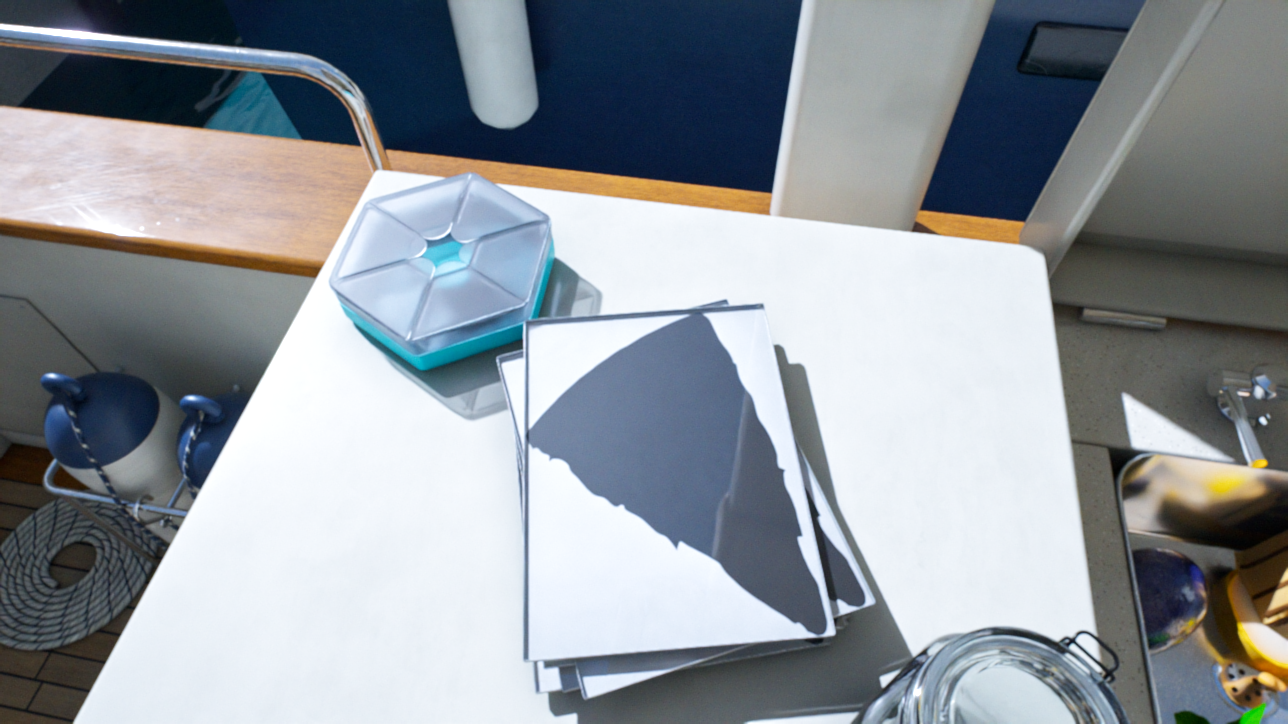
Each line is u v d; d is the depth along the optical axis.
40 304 1.291
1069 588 0.579
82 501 1.729
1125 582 0.682
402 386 0.691
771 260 0.766
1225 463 0.742
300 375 0.699
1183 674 0.784
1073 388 0.794
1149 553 0.775
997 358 0.695
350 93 0.936
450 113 3.152
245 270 1.107
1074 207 0.740
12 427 1.762
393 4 2.766
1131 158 0.769
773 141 2.909
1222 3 0.555
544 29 2.716
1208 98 0.704
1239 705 0.766
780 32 2.537
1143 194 0.801
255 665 0.559
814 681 0.545
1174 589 0.742
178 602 0.585
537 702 0.541
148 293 1.203
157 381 1.441
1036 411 0.664
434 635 0.568
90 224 1.095
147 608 0.583
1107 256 0.858
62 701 1.503
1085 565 0.589
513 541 0.607
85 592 1.611
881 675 0.547
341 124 3.365
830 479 0.632
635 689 0.545
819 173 0.939
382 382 0.694
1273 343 0.821
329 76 0.922
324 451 0.655
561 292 0.748
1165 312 0.820
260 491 0.636
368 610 0.579
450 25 2.785
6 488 1.762
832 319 0.723
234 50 0.925
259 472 0.645
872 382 0.684
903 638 0.561
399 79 3.037
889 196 0.948
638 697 0.542
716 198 1.100
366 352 0.712
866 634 0.563
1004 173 2.828
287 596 0.586
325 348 0.716
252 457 0.654
